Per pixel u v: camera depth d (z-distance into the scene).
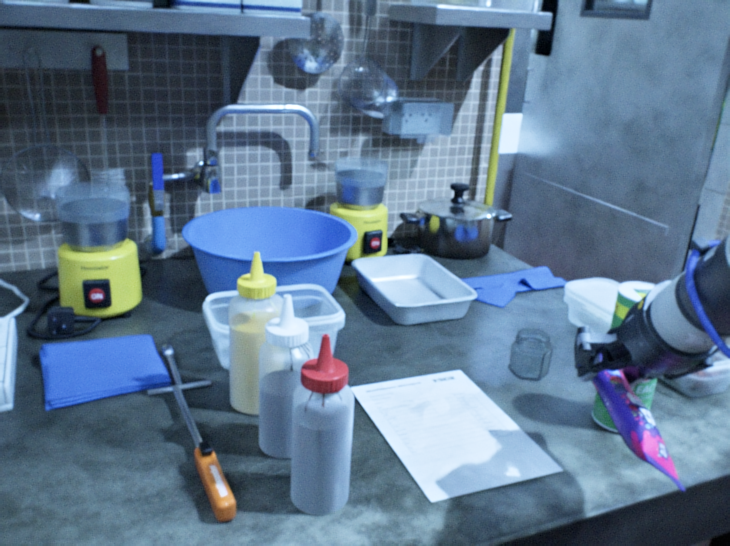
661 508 0.756
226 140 1.305
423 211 1.428
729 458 0.817
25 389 0.868
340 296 1.206
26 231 1.217
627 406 0.671
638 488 0.754
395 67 1.393
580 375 0.734
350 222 1.319
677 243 2.173
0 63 1.096
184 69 1.228
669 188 2.181
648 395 0.833
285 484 0.725
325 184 1.422
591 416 0.886
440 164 1.519
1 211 1.189
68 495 0.690
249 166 1.342
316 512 0.681
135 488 0.706
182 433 0.800
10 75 1.121
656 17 2.160
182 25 0.979
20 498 0.682
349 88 1.369
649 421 0.657
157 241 1.265
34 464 0.732
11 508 0.668
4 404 0.816
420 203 1.473
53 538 0.635
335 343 1.036
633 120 2.288
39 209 1.160
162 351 0.967
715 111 2.022
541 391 0.938
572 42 2.516
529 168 2.820
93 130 1.203
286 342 0.719
